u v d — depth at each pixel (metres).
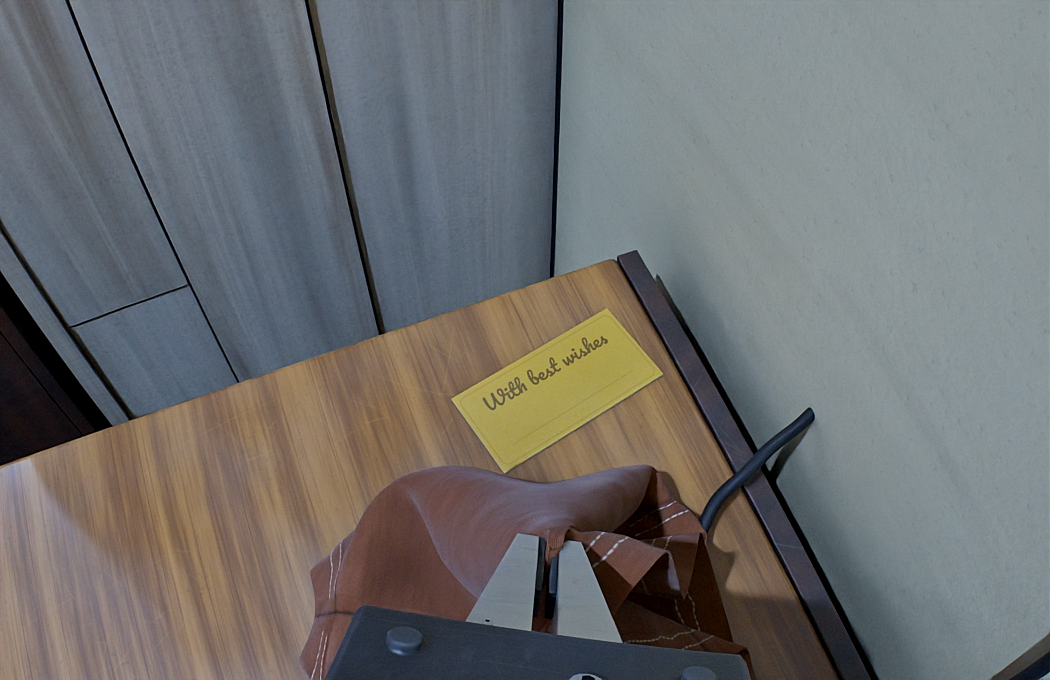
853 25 0.275
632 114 0.482
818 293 0.358
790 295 0.381
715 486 0.406
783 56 0.323
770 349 0.416
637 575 0.254
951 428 0.294
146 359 0.641
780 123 0.343
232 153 0.519
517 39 0.538
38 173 0.471
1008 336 0.250
